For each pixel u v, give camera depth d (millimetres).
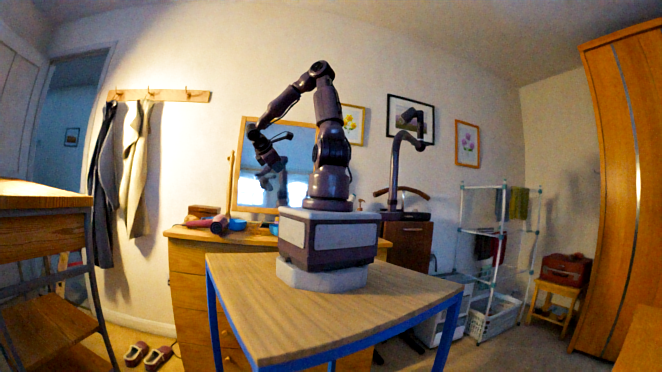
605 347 567
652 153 497
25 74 649
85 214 558
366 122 1634
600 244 880
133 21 1182
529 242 1990
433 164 1772
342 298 480
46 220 377
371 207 1625
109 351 532
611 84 767
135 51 1206
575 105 1470
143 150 1151
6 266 512
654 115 442
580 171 1459
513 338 1311
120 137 1193
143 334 1123
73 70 1769
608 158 871
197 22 1333
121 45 1166
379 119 1661
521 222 2101
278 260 581
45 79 943
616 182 804
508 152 2052
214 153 1372
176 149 1307
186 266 896
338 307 434
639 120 581
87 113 2277
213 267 577
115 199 1114
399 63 1728
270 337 307
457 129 1833
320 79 715
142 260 1215
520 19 1166
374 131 1648
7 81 447
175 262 884
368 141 1633
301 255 514
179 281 883
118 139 1188
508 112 2088
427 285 561
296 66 1517
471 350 1295
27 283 242
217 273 539
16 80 558
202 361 878
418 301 464
